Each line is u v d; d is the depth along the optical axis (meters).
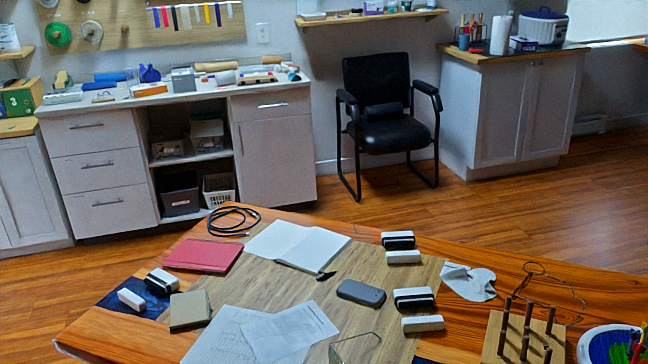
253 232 1.667
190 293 1.362
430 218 3.180
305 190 3.217
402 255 1.455
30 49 2.896
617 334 1.148
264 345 1.193
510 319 1.188
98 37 2.982
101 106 2.662
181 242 1.635
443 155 3.902
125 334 1.254
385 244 1.530
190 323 1.258
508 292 1.329
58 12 2.927
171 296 1.354
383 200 3.428
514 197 3.376
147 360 1.171
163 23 3.097
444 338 1.189
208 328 1.257
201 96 2.776
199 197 3.344
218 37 3.215
